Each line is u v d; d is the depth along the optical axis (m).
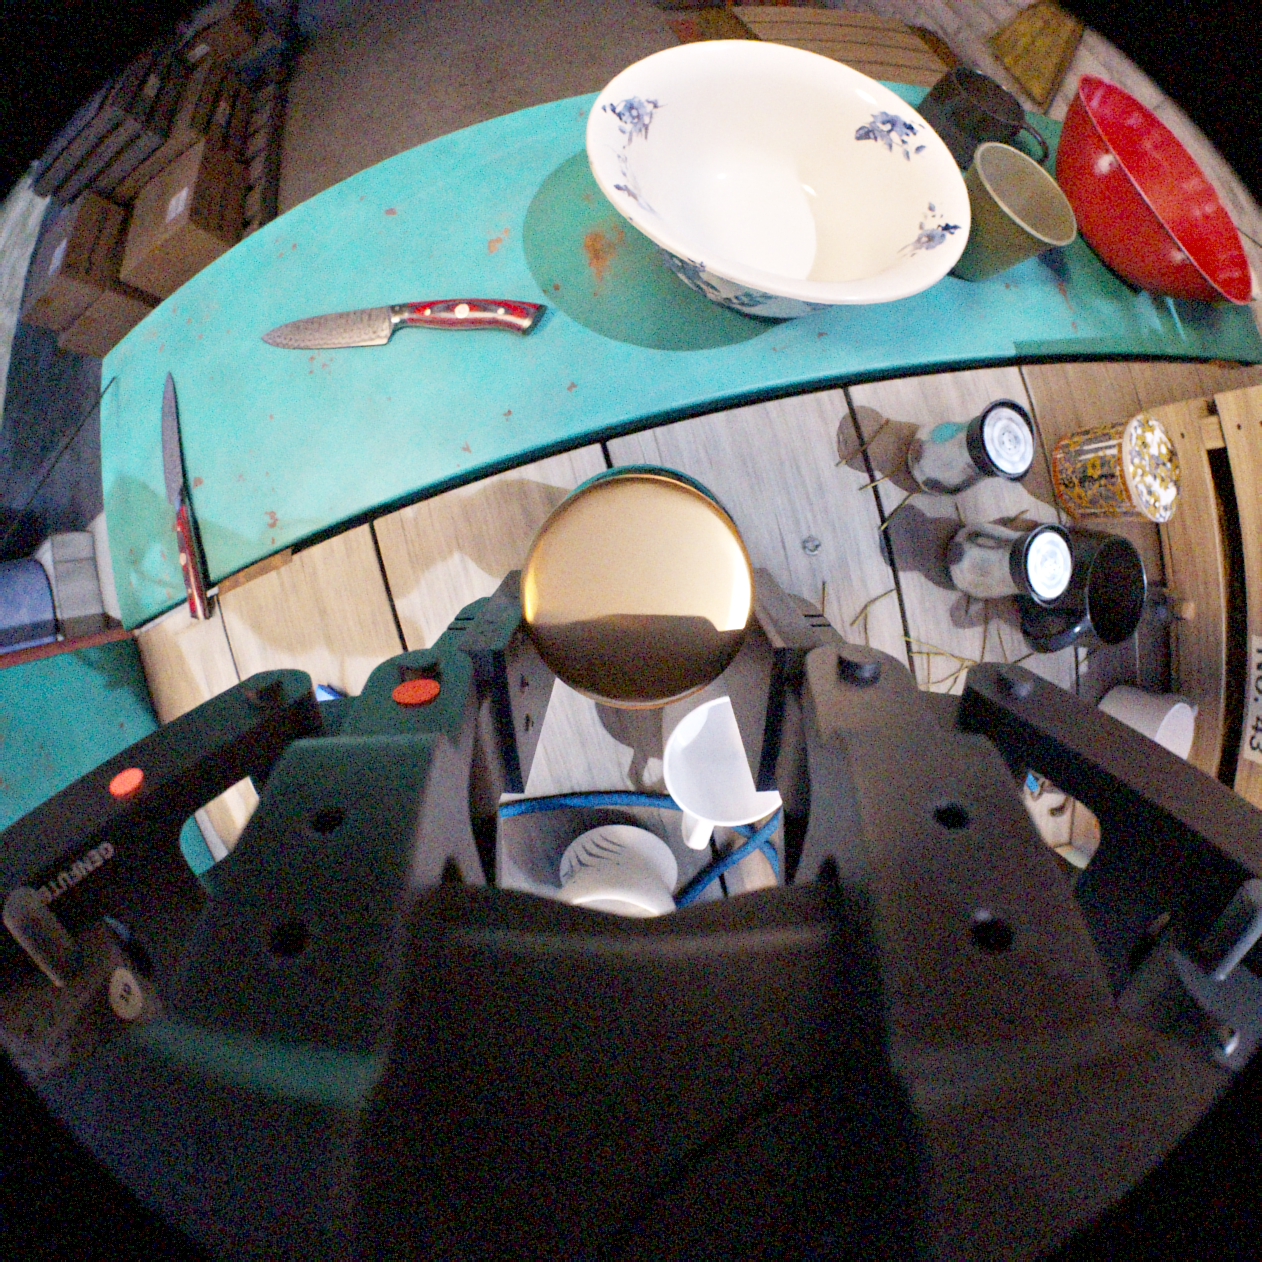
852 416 0.366
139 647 0.403
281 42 0.696
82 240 0.575
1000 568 0.292
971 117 0.238
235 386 0.366
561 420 0.367
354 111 0.988
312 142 1.006
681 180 0.314
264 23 0.639
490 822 0.061
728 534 0.068
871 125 0.224
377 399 0.367
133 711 0.378
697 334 0.355
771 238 0.328
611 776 0.399
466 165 0.335
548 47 0.949
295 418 0.370
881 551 0.372
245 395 0.368
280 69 0.853
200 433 0.373
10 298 1.027
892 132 0.218
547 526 0.069
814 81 0.212
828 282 0.234
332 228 0.344
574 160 0.333
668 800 0.391
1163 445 0.245
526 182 0.338
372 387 0.366
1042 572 0.261
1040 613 0.330
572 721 0.394
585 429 0.368
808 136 0.266
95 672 0.335
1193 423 0.247
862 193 0.283
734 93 0.237
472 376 0.364
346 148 1.015
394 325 0.349
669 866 0.374
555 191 0.339
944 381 0.350
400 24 0.905
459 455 0.372
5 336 1.073
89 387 1.129
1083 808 0.395
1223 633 0.268
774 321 0.351
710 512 0.068
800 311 0.302
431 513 0.377
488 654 0.064
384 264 0.350
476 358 0.362
